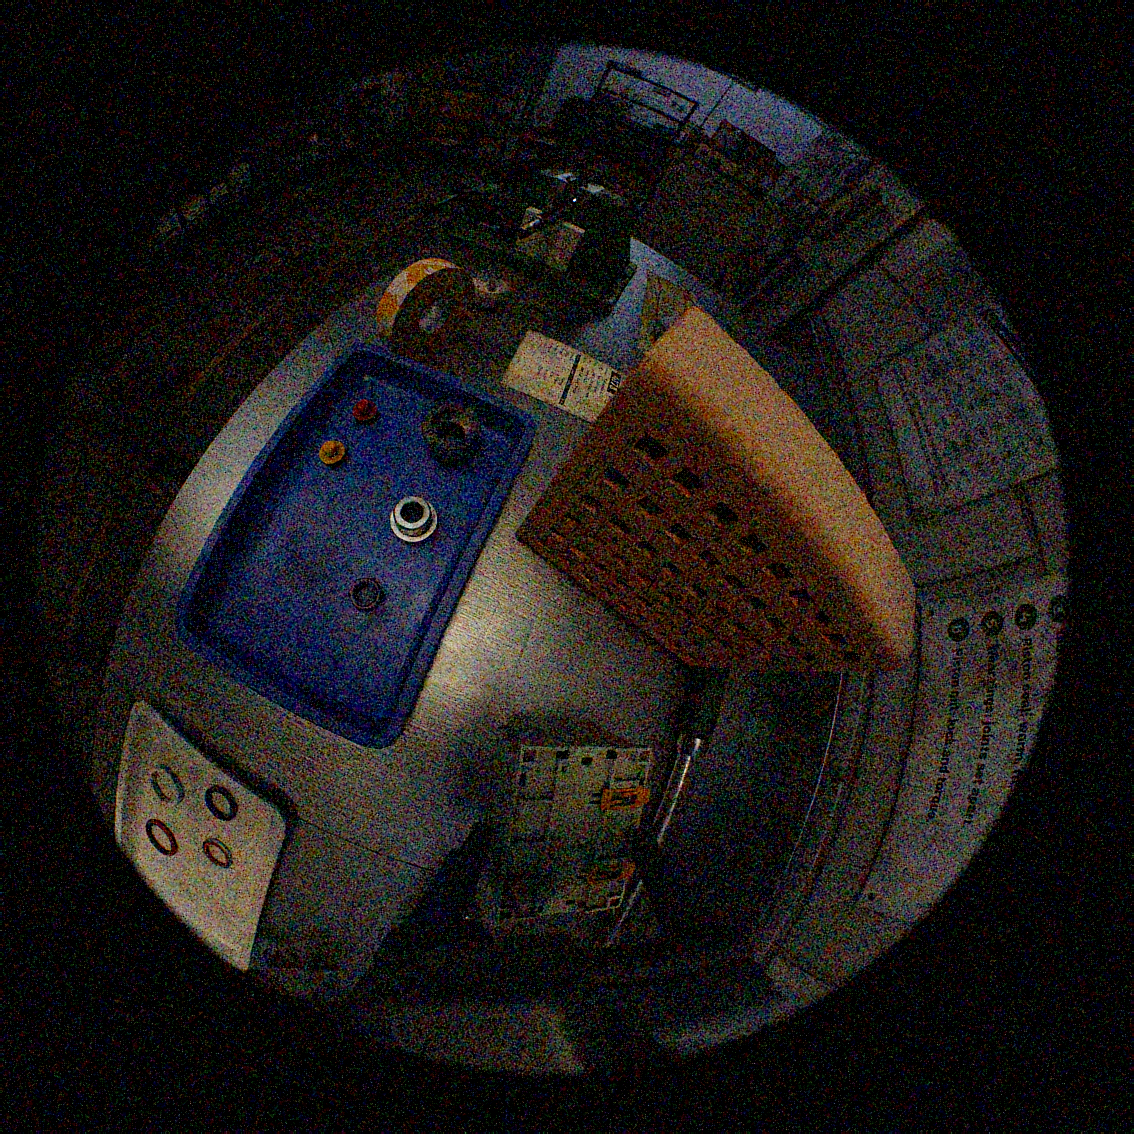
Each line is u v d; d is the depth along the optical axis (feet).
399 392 0.925
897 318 0.996
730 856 0.793
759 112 5.193
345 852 0.601
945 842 0.287
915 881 0.289
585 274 1.262
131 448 0.936
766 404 0.353
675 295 1.614
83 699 1.483
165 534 0.606
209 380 3.021
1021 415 0.363
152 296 2.564
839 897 0.462
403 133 5.068
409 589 0.818
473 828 0.583
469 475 0.939
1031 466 0.343
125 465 2.346
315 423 0.799
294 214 3.979
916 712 0.592
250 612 0.665
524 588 0.930
